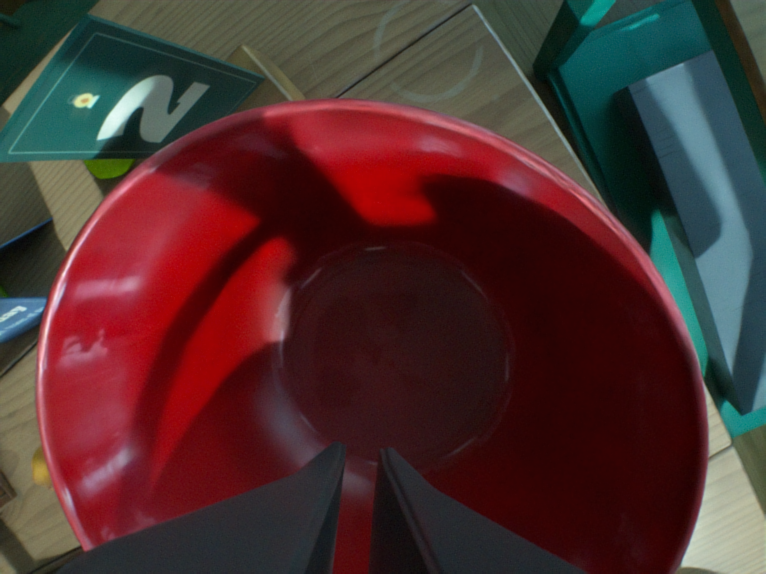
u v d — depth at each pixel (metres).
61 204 0.383
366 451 0.375
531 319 0.324
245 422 0.357
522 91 0.319
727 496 0.346
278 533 0.058
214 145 0.210
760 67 0.258
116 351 0.276
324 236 0.336
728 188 0.759
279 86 0.304
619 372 0.255
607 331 0.255
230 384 0.352
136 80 0.207
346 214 0.322
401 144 0.228
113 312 0.264
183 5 0.340
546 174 0.184
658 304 0.190
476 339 0.348
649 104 0.756
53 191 0.382
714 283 0.789
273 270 0.343
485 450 0.354
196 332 0.323
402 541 0.070
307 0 0.328
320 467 0.089
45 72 0.163
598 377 0.277
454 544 0.061
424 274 0.345
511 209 0.254
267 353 0.366
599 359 0.272
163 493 0.300
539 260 0.280
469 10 0.314
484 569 0.055
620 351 0.249
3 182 0.388
